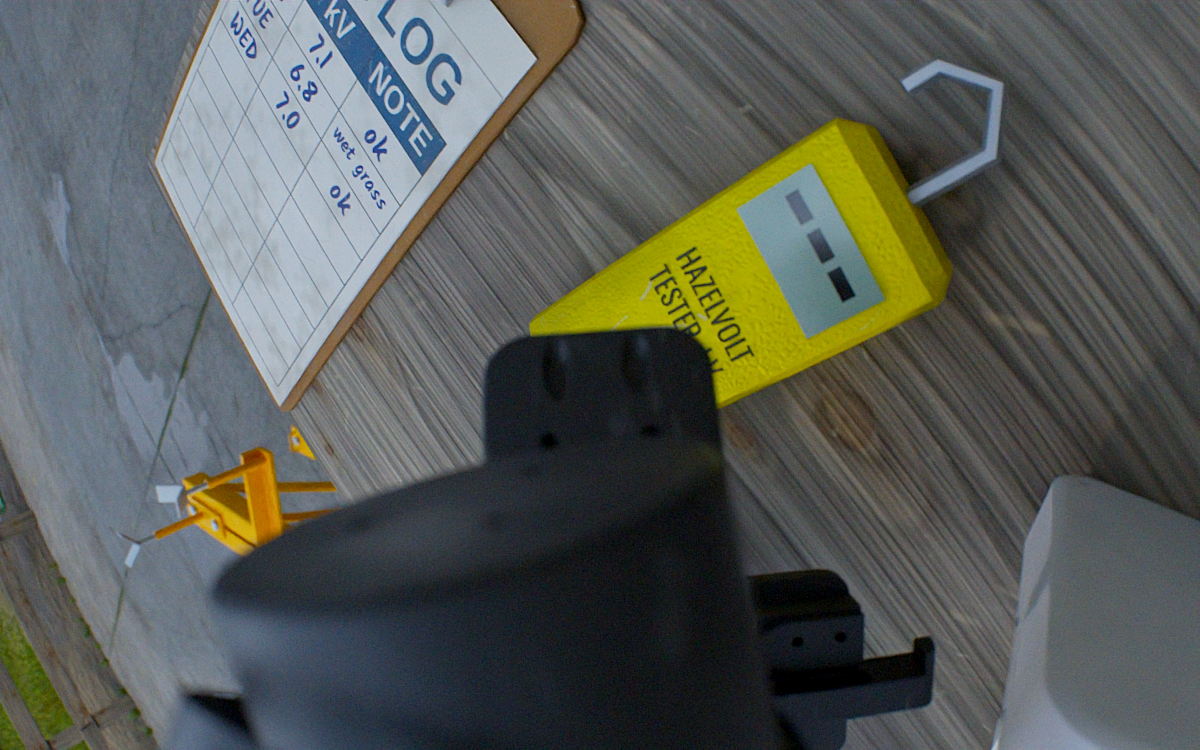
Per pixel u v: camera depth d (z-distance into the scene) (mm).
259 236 407
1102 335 200
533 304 316
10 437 4518
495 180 309
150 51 1990
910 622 261
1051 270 204
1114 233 190
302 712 58
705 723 65
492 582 55
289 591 62
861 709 181
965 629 249
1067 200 195
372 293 366
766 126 241
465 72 295
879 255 203
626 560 60
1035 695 126
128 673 4232
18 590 4278
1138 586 153
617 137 272
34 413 3827
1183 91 166
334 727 57
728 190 227
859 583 269
